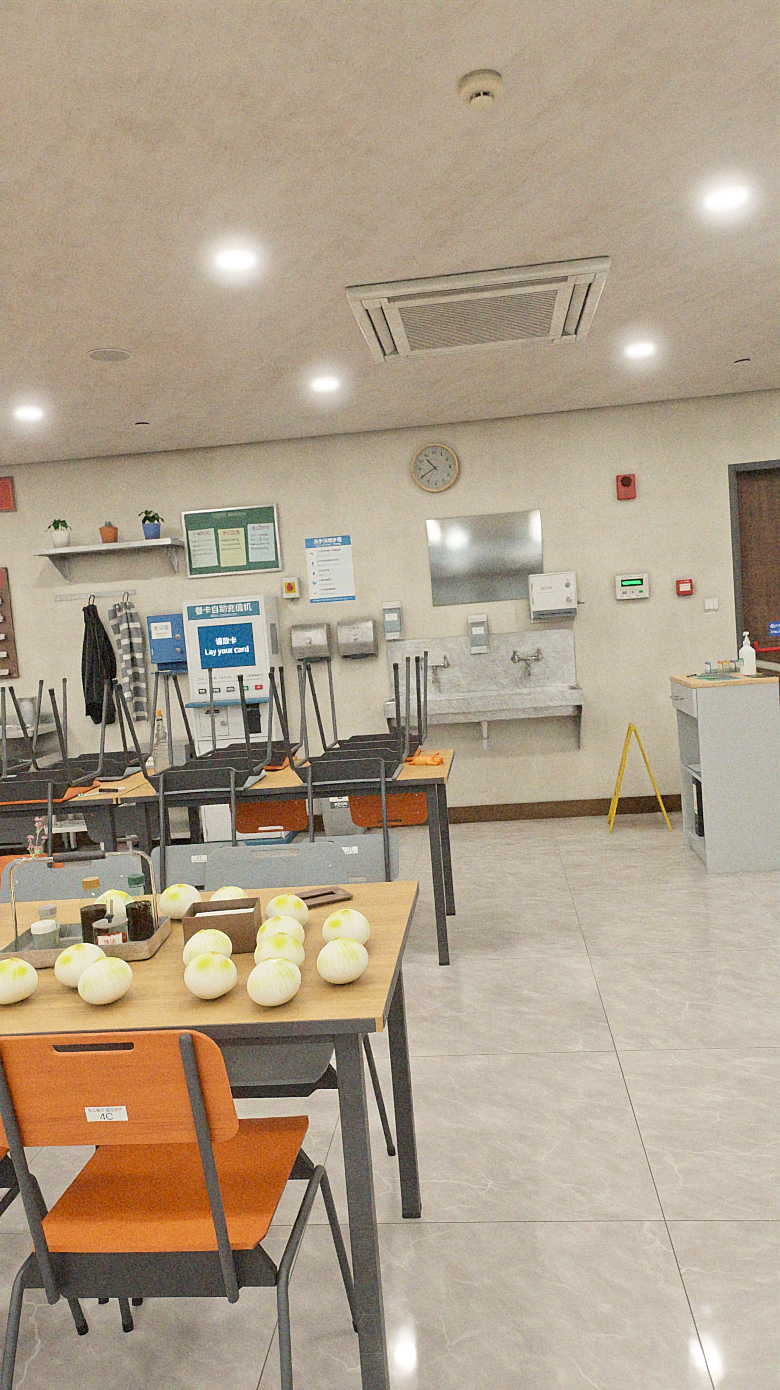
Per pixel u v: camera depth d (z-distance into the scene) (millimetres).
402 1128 2163
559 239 3192
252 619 5870
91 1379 1799
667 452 5909
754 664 4814
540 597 5852
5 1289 2066
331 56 2083
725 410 5858
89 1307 1986
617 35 2096
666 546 5953
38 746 6445
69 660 6378
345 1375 1753
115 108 2221
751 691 4576
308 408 5325
